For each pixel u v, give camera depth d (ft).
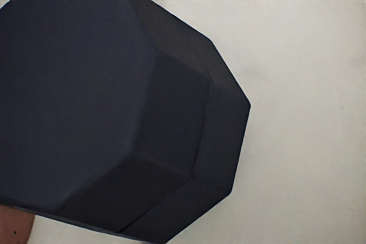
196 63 0.755
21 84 0.745
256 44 0.831
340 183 0.760
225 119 0.783
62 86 0.723
